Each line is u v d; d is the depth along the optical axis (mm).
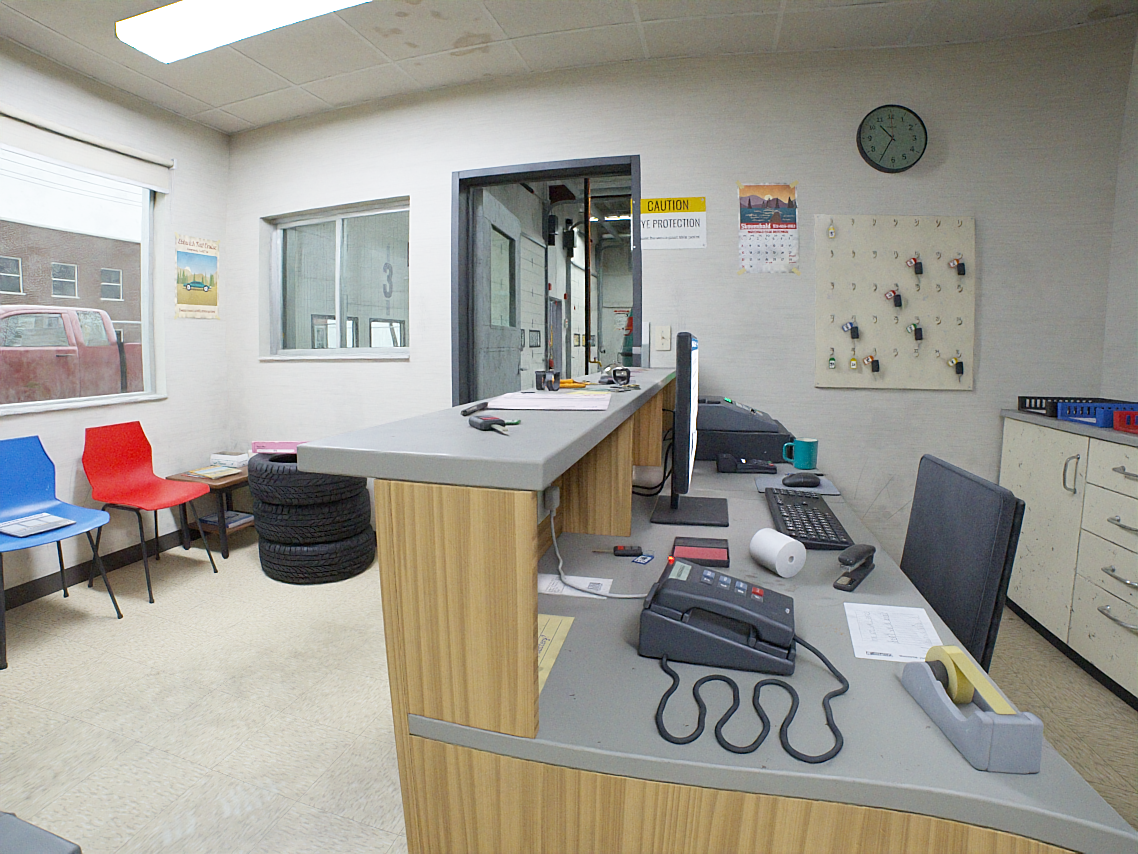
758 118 2537
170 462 3091
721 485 1656
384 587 587
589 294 6301
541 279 10194
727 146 2591
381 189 3108
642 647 717
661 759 521
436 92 2971
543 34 2409
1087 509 1720
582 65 2723
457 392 3073
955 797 445
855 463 2552
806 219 2523
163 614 2264
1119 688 1631
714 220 2642
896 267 2413
